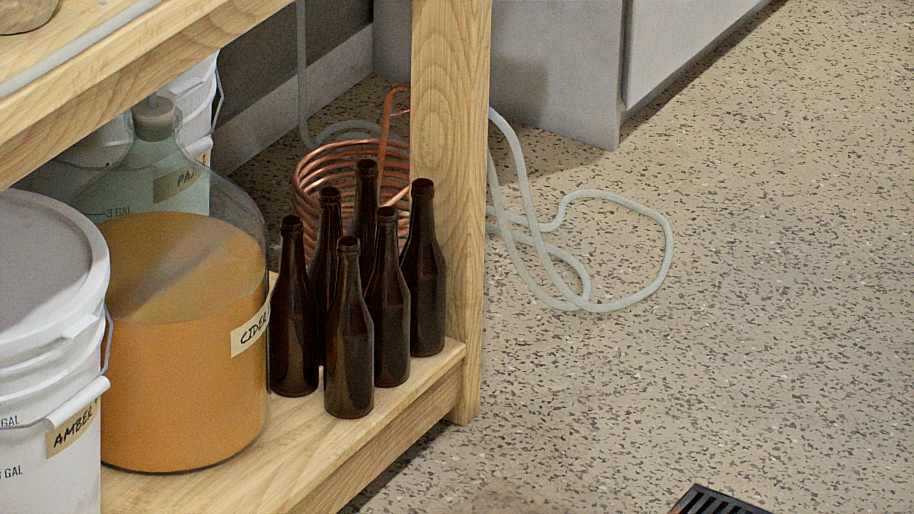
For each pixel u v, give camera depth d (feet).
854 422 11.407
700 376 11.670
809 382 11.647
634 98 13.110
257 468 10.355
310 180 12.987
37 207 9.600
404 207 12.485
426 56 10.518
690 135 13.416
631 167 13.144
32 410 9.130
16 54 8.063
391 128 13.420
